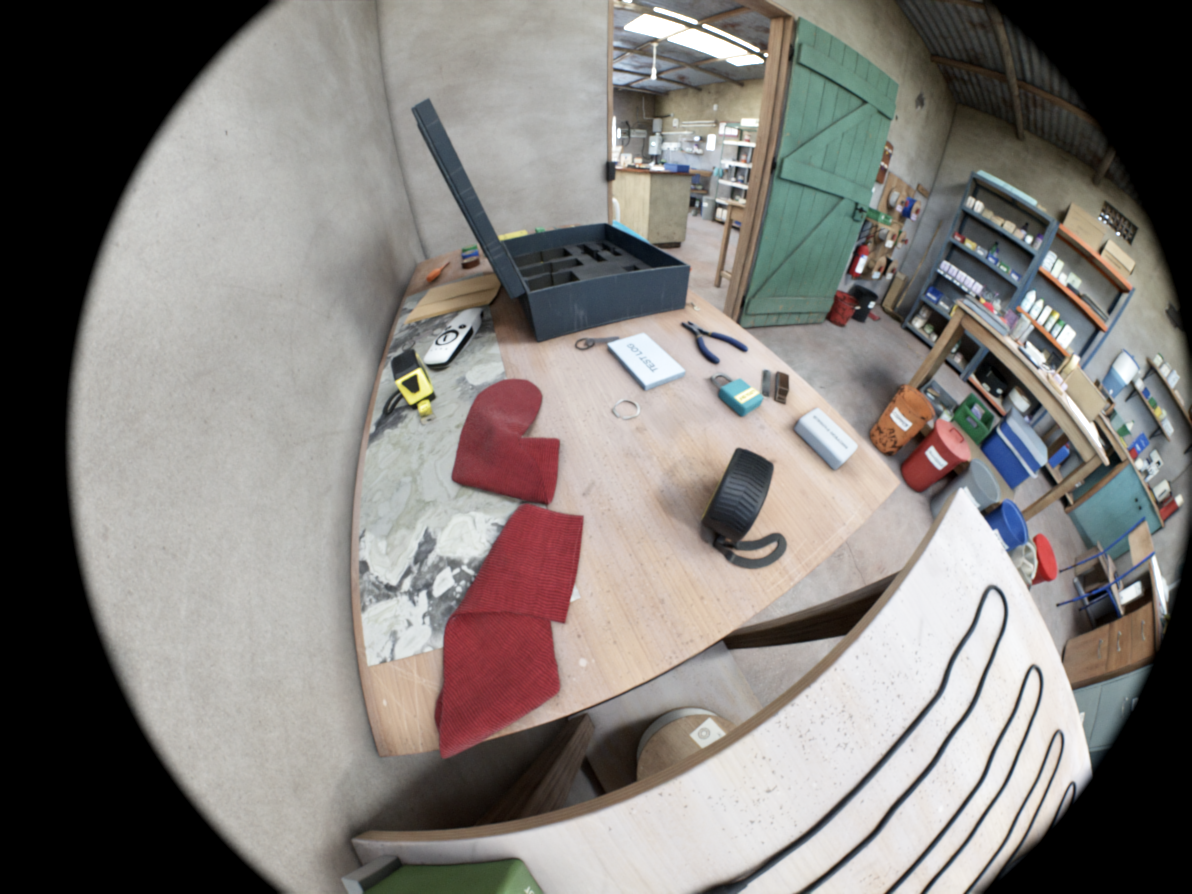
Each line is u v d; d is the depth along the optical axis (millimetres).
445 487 266
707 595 215
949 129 972
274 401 156
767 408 343
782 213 1355
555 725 518
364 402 335
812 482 279
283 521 141
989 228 1222
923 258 2016
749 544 239
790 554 233
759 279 1702
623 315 447
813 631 386
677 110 4012
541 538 234
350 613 180
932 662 114
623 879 55
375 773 96
